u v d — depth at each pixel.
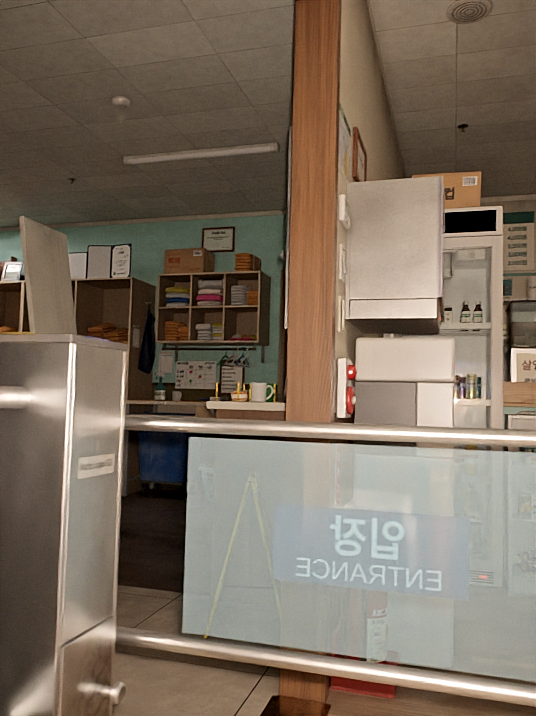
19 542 0.888
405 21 2.972
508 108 3.817
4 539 0.895
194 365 6.111
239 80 3.565
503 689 0.889
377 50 3.143
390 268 2.226
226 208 5.984
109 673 0.987
